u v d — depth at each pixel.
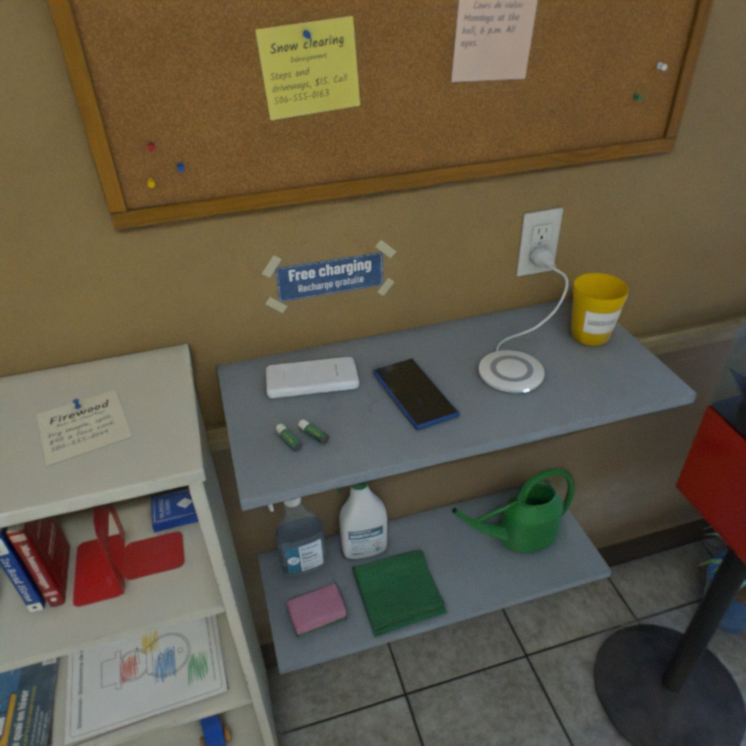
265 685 1.414
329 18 0.773
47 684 1.172
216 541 0.874
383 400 0.954
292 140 0.846
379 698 1.539
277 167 0.861
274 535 1.322
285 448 0.878
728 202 1.145
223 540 0.978
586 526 1.658
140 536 1.074
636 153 1.004
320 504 1.307
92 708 1.140
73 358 0.953
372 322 1.074
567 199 1.042
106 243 0.867
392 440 0.886
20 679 1.181
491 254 1.062
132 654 1.218
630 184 1.060
